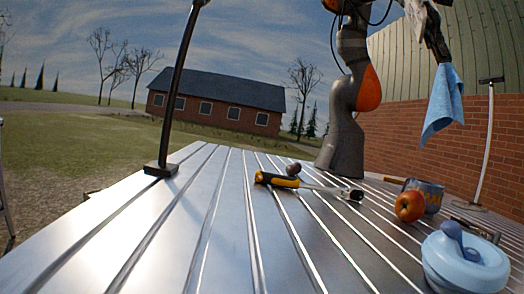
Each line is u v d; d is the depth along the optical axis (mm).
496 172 906
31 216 724
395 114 2689
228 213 269
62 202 1112
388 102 2898
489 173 993
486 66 1021
